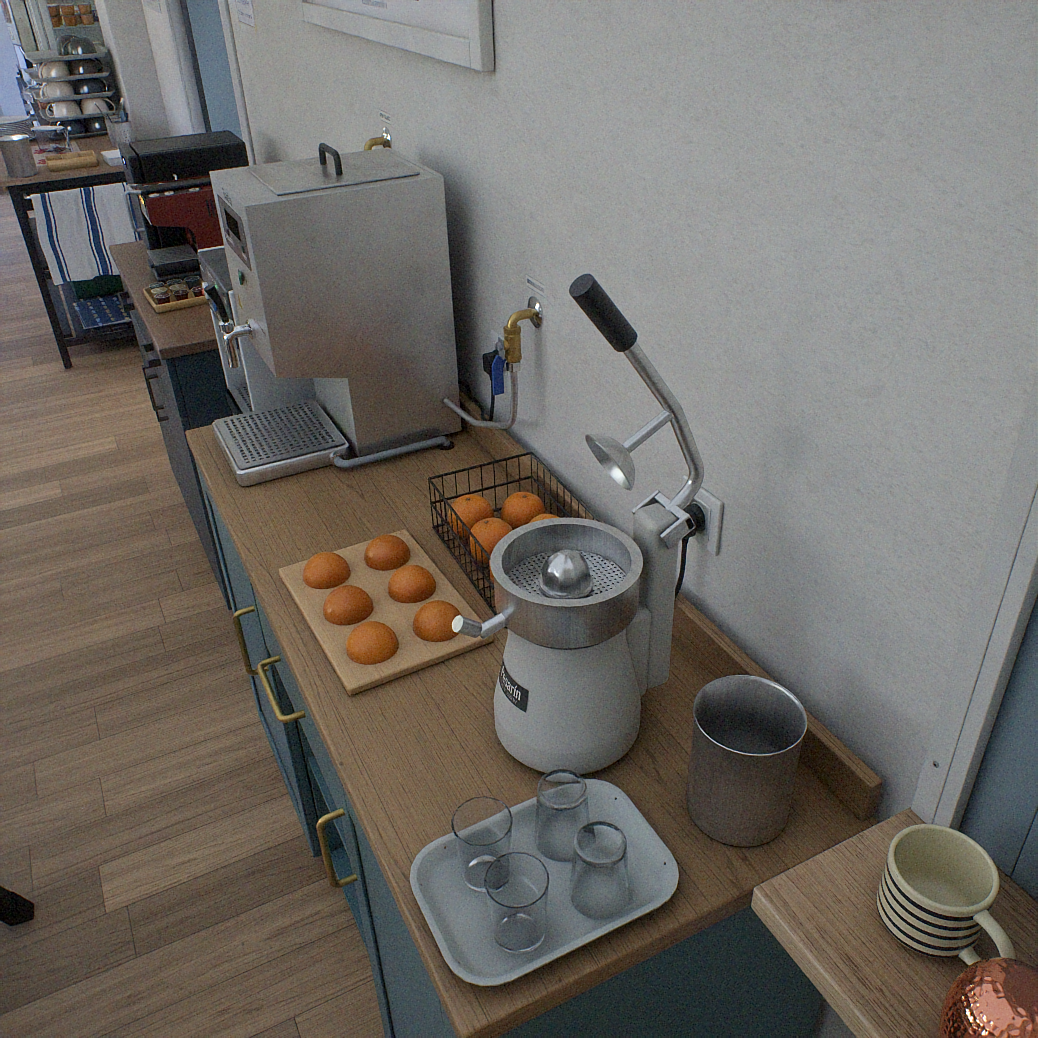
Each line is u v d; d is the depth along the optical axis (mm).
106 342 4688
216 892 2041
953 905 877
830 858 932
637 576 1039
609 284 1329
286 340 1625
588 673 1076
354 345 1687
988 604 813
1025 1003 686
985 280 787
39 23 4600
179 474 3072
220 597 2918
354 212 1573
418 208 1620
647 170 1173
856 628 1054
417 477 1754
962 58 751
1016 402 792
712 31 1001
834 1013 1318
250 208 1495
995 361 800
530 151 1429
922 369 872
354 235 1592
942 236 813
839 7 845
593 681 1082
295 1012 1813
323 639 1351
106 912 2008
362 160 1703
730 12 969
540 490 1645
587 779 1114
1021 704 836
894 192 846
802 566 1111
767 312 1044
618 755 1143
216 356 2337
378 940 1384
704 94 1039
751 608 1230
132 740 2424
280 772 2319
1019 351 777
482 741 1197
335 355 1679
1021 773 857
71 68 4541
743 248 1051
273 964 1897
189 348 2288
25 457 3713
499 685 1157
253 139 3084
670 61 1076
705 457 1231
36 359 4534
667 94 1097
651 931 971
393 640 1319
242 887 2049
